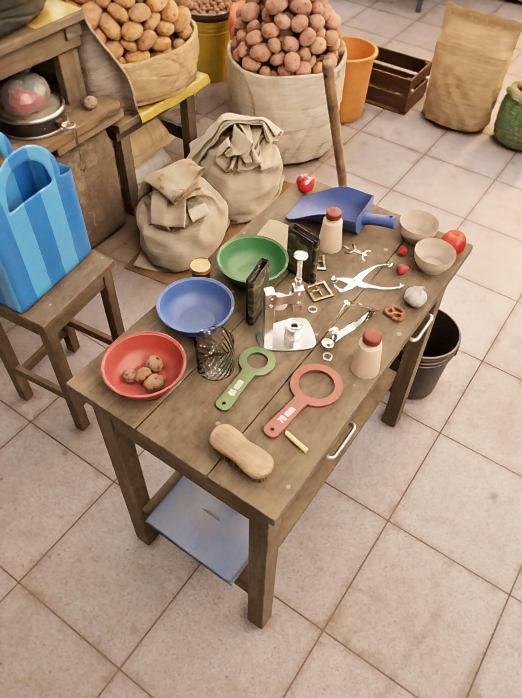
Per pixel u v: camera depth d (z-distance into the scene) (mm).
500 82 3195
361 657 1652
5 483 1964
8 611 1709
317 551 1840
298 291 1213
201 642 1668
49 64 2444
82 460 2024
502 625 1712
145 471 2003
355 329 1352
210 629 1690
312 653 1656
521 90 3138
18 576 1773
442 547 1856
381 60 3677
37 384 2031
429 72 3559
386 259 1506
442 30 3197
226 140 2583
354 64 3178
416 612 1731
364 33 4241
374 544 1858
